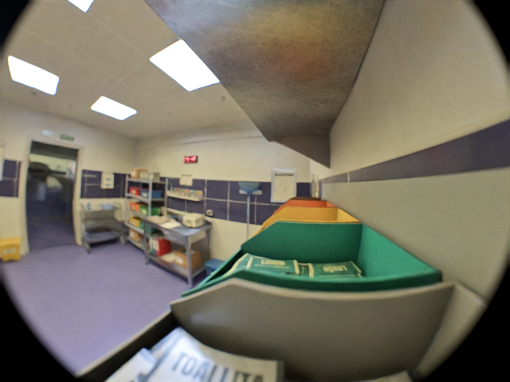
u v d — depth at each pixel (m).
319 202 0.485
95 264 1.447
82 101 1.325
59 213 2.654
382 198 0.140
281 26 0.149
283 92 0.310
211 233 2.273
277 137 0.627
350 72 0.212
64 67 0.696
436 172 0.073
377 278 0.058
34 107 1.024
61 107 1.303
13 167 0.771
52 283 0.689
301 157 1.977
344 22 0.124
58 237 1.600
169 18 0.127
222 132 2.450
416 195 0.083
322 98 0.315
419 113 0.089
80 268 1.202
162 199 2.594
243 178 2.215
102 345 0.440
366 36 0.133
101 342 0.460
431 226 0.061
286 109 0.390
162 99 1.648
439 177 0.059
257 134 2.182
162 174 2.831
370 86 0.179
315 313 0.053
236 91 0.315
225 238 2.181
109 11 0.447
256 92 0.317
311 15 0.125
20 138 0.865
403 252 0.079
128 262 1.843
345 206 0.289
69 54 0.600
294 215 0.360
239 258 0.219
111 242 2.303
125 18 0.537
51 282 0.691
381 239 0.119
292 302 0.058
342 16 0.116
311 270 0.163
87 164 2.116
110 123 2.228
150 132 2.927
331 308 0.051
